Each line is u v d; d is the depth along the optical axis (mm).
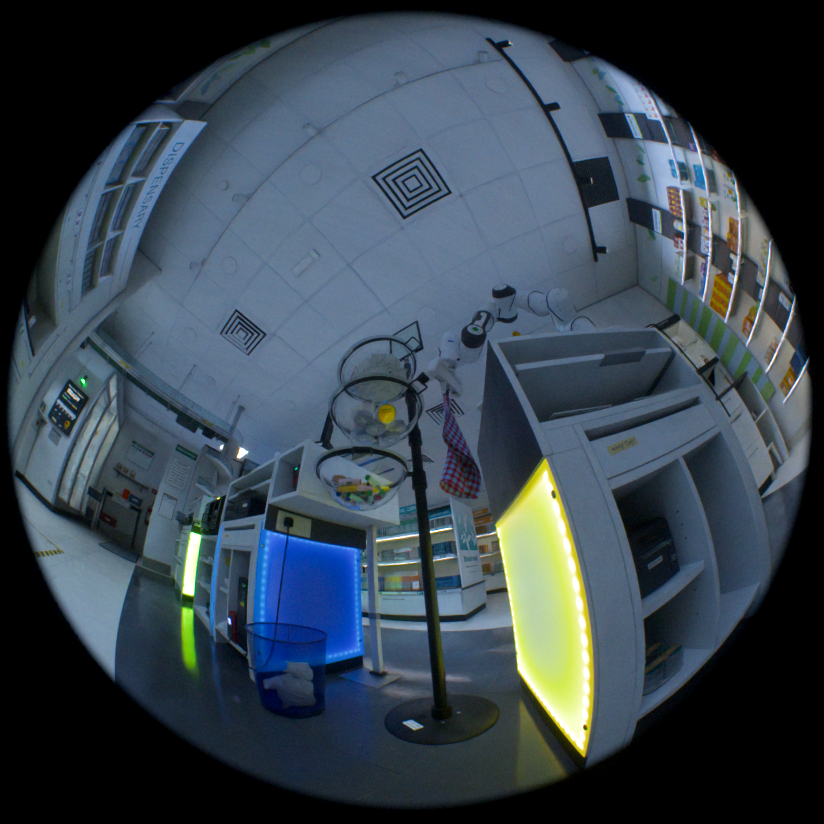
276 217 1466
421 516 702
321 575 864
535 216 1585
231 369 2751
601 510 269
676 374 439
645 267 1623
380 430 727
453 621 1551
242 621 528
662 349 442
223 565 847
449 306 2411
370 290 2204
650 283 1690
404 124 948
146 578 910
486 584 2908
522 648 420
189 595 1005
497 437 634
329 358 2838
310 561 859
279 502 782
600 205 1313
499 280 2169
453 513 2187
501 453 613
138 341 1960
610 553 225
